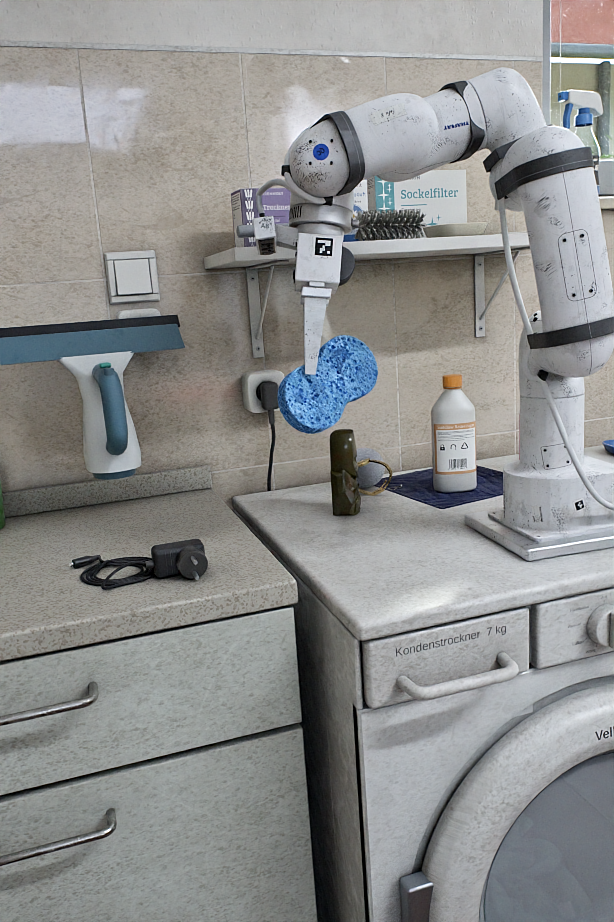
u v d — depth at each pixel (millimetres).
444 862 857
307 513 1192
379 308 1383
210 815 907
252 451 1359
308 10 1244
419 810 872
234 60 1223
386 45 1296
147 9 1169
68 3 1134
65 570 964
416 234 1173
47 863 853
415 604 825
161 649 847
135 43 1173
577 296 822
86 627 811
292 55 1250
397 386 1425
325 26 1258
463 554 966
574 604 876
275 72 1246
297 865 960
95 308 1229
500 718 884
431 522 1104
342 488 1153
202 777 893
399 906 890
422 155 859
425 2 1303
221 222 1265
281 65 1247
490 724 881
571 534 957
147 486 1293
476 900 871
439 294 1415
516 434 1528
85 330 1164
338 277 892
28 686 807
